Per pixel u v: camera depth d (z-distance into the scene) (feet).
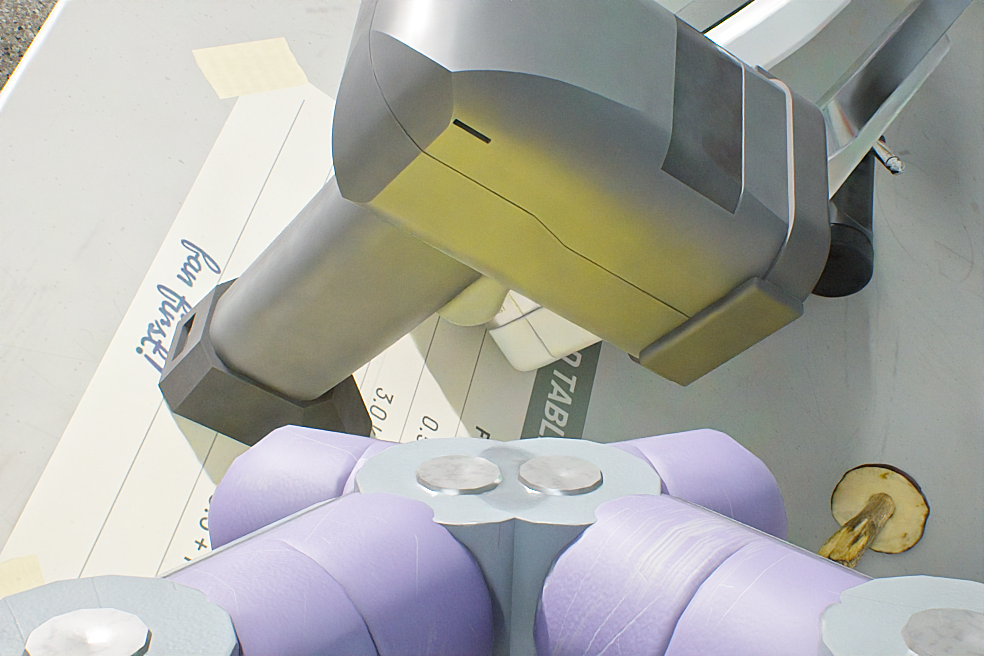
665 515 0.403
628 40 0.902
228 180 1.367
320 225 1.031
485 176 0.864
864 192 1.943
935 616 0.351
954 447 1.941
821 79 1.350
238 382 1.167
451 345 1.448
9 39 4.823
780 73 1.298
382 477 0.427
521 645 0.417
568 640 0.393
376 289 1.050
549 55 0.849
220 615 0.343
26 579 1.067
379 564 0.379
